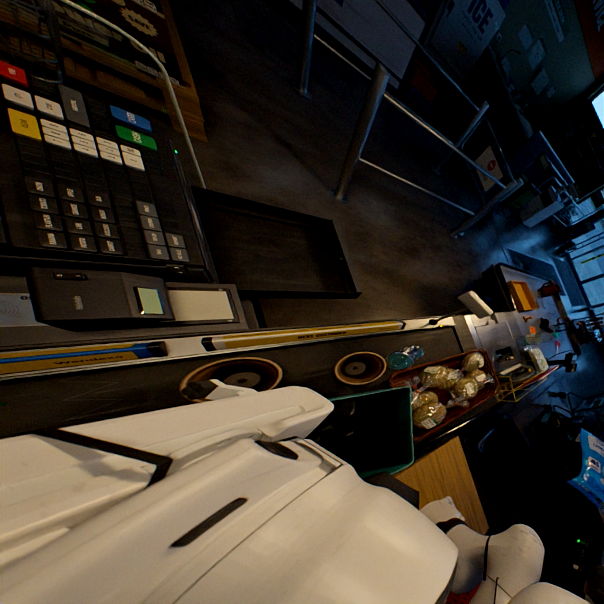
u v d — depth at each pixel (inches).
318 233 30.20
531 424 75.47
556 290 65.09
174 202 15.19
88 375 12.62
